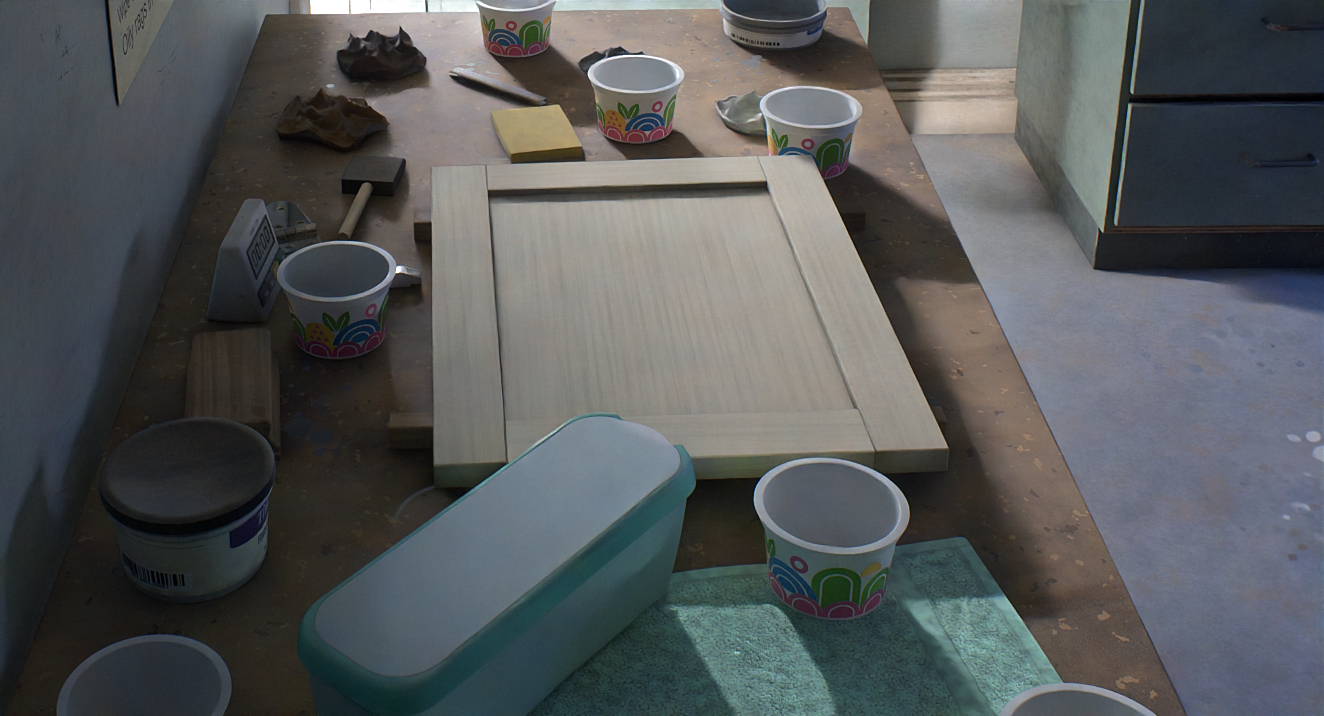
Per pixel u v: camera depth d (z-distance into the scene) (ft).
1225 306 9.807
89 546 3.823
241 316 4.655
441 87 6.081
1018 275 10.187
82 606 3.643
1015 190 11.173
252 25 6.706
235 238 4.619
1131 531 8.027
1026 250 10.455
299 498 3.959
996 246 10.511
